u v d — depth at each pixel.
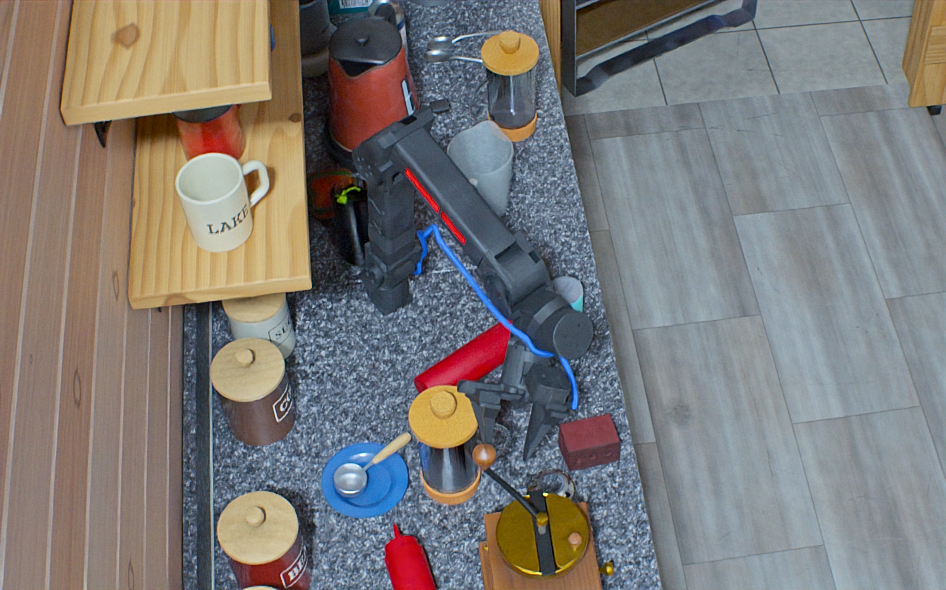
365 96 2.299
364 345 2.198
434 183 1.840
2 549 1.123
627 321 3.335
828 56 3.849
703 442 3.125
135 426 1.697
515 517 1.814
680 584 2.919
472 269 2.278
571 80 3.745
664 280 3.403
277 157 1.860
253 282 1.736
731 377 3.226
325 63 2.543
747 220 3.505
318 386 2.156
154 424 1.815
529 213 2.344
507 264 1.818
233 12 1.555
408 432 2.099
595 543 1.973
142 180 1.848
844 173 3.585
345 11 2.663
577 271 2.266
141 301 1.738
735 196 3.554
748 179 3.586
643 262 3.440
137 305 1.743
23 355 1.253
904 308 3.318
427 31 2.625
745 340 3.286
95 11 1.572
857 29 3.913
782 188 3.563
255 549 1.827
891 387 3.185
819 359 3.243
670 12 3.741
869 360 3.234
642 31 3.938
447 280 2.267
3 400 1.175
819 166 3.603
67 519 1.332
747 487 3.050
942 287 3.350
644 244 3.473
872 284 3.366
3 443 1.160
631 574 1.941
